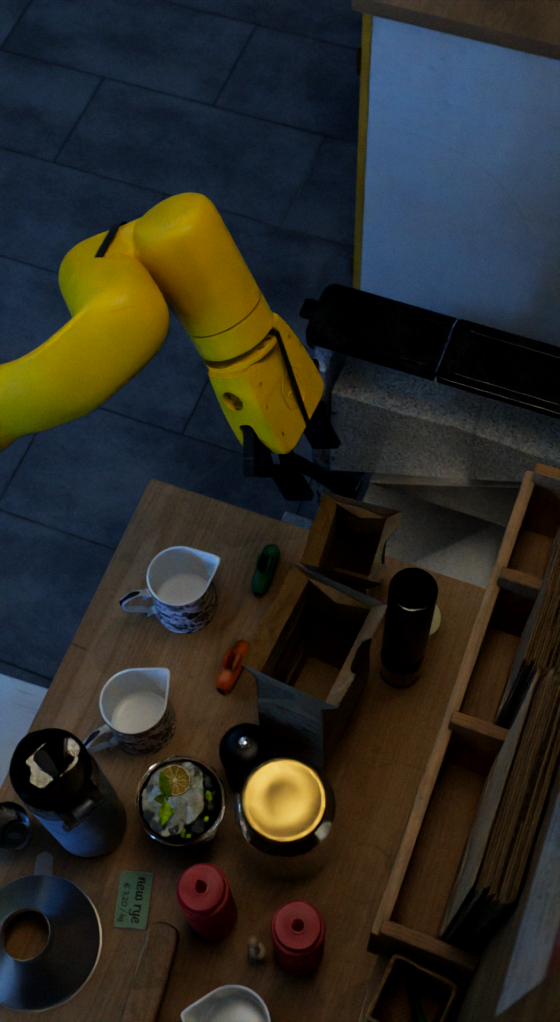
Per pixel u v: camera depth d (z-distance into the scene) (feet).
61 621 8.173
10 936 4.444
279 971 4.357
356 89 10.194
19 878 4.532
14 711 5.388
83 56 10.481
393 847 4.534
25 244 9.599
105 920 4.457
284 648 4.323
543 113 6.751
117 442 8.771
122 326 3.211
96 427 8.833
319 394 3.854
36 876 4.508
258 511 8.483
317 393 3.844
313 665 4.855
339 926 4.417
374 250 8.312
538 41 6.331
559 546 3.216
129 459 8.705
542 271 7.864
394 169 7.565
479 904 2.821
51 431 8.832
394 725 4.740
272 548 5.011
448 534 6.034
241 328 3.501
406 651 4.431
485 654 3.984
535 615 3.231
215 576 5.048
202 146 9.980
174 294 3.434
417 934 3.239
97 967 4.386
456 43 6.561
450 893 3.558
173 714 4.705
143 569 5.074
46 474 8.676
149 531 5.151
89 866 4.545
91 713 4.807
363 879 4.487
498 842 2.691
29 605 8.233
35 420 3.354
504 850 2.678
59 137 10.081
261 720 4.424
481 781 3.801
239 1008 4.290
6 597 8.266
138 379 9.002
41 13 10.731
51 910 4.372
